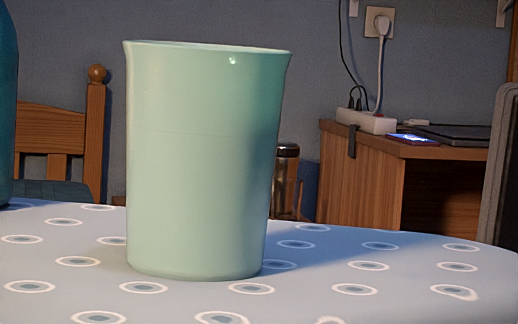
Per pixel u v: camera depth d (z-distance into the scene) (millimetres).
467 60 2987
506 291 428
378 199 2465
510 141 2112
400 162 2362
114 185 2799
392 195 2383
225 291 394
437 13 2948
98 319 347
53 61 2721
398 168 2363
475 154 2374
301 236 507
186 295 384
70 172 2768
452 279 439
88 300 369
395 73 2942
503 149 2138
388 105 2950
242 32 2826
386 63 2932
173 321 350
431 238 525
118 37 2751
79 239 466
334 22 2882
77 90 2745
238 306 374
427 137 2508
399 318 391
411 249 495
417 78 2959
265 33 2841
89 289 383
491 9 2984
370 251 484
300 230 522
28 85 2714
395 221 2378
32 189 1961
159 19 2770
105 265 421
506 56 3013
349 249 485
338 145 2753
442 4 2948
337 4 2877
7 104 512
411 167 2861
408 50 2942
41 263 417
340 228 534
